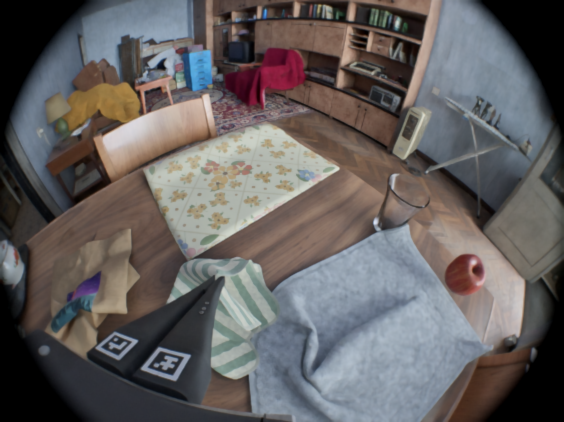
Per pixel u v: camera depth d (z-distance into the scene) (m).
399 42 1.523
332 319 0.246
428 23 0.979
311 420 0.155
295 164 0.463
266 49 2.621
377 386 0.171
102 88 1.362
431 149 1.977
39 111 0.688
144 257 0.284
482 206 1.658
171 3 2.800
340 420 0.138
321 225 0.356
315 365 0.197
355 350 0.195
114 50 2.775
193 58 2.757
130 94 1.824
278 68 2.155
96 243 0.276
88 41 2.080
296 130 2.190
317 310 0.254
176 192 0.380
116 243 0.283
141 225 0.324
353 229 0.355
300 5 1.827
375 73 1.788
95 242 0.276
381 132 2.042
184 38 3.581
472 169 1.631
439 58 1.316
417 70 1.398
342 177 0.451
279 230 0.343
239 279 0.277
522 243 0.987
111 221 0.322
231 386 0.182
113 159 0.443
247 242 0.323
